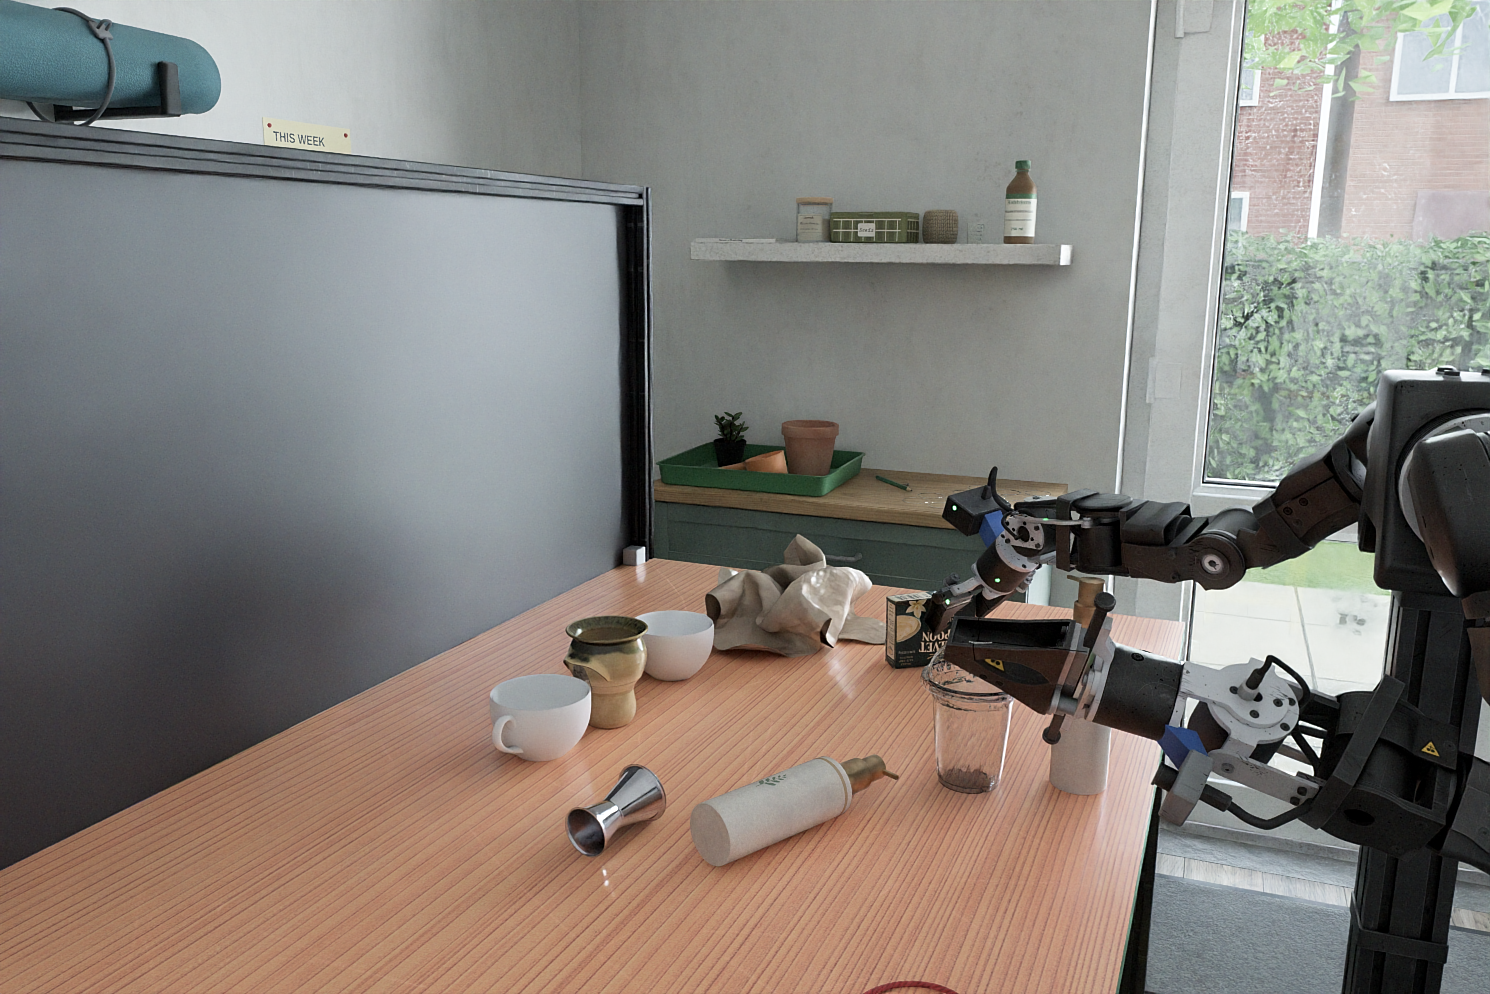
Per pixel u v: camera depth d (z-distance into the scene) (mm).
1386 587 864
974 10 2472
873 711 1336
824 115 2630
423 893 952
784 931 904
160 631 1108
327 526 1301
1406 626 897
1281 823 729
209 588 1157
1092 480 2561
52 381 985
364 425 1342
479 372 1535
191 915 918
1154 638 1597
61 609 1011
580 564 1819
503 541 1620
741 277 2774
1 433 948
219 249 1132
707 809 992
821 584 1529
